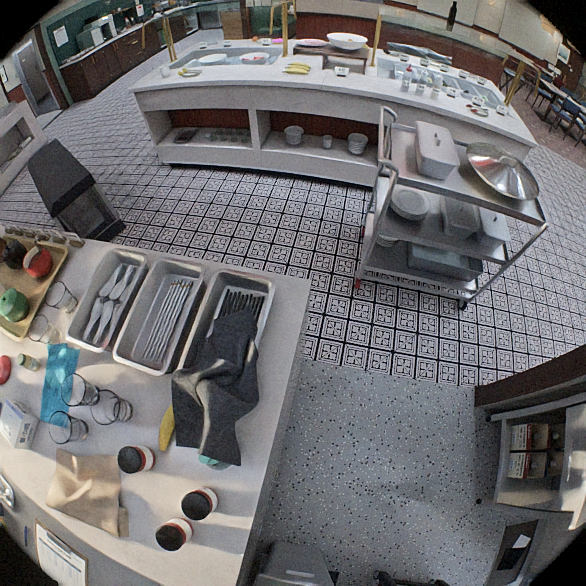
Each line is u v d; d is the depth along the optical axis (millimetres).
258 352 711
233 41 2079
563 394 932
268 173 2330
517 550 913
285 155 2055
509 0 2963
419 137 1041
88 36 2968
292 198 2198
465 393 1477
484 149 1041
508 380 1181
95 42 3136
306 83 1472
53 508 440
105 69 3639
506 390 1174
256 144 2011
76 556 405
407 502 1209
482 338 1637
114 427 608
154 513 513
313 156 2008
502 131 1341
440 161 966
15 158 2589
